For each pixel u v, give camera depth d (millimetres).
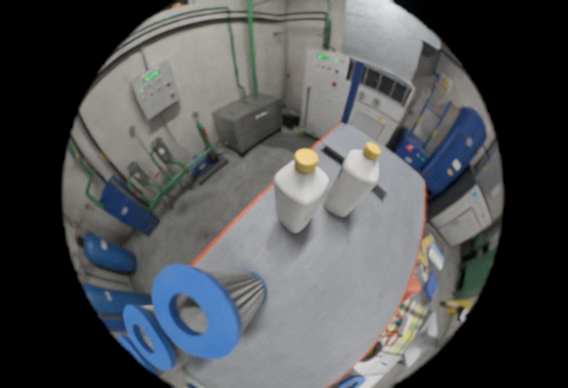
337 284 290
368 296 260
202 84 1278
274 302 270
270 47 1488
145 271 1050
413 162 1350
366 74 937
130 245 1189
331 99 1493
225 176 1872
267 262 326
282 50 1686
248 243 350
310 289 288
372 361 197
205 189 1760
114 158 724
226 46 1029
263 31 1111
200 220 1526
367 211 397
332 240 354
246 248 343
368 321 216
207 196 1703
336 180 303
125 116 624
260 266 320
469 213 577
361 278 292
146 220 1254
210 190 1752
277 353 183
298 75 2121
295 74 2136
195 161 1496
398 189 443
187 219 1523
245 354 174
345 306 254
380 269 298
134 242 1234
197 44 724
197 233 1437
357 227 371
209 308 79
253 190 1753
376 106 1144
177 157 1695
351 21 444
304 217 263
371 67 817
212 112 1645
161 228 1424
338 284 290
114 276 575
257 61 1597
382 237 349
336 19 703
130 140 860
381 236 351
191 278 92
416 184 461
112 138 584
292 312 256
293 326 233
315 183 211
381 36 419
